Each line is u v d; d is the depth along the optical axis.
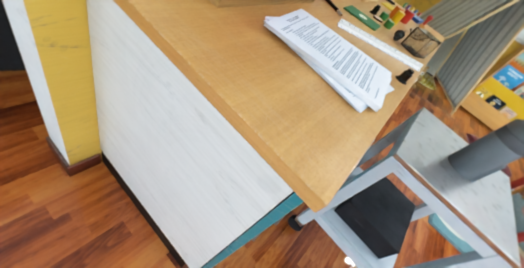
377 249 0.922
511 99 2.918
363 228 0.928
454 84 2.933
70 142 0.771
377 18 1.028
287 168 0.321
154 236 0.873
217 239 0.555
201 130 0.419
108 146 0.819
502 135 0.662
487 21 2.625
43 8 0.461
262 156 0.343
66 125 0.709
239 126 0.349
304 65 0.510
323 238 1.148
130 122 0.610
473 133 2.803
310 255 1.068
